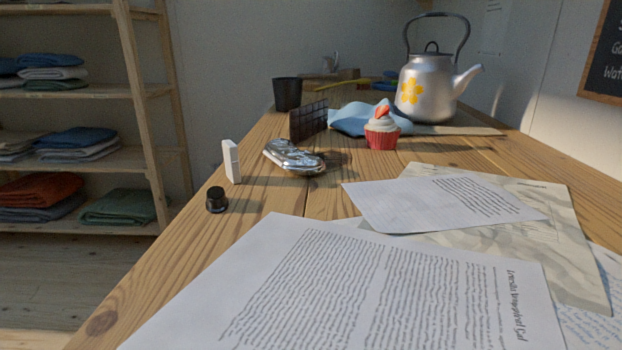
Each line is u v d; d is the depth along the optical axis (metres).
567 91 0.612
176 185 2.118
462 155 0.600
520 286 0.280
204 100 1.899
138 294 0.278
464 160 0.576
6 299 1.521
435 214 0.396
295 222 0.382
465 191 0.453
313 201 0.435
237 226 0.377
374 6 1.670
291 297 0.272
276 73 1.820
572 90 0.600
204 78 1.852
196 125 1.959
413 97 0.765
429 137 0.707
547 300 0.266
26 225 1.853
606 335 0.236
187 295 0.275
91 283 1.619
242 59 1.802
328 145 0.659
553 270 0.298
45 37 1.814
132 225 1.836
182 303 0.266
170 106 1.923
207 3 1.706
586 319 0.249
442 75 0.737
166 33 1.731
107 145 1.827
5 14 1.690
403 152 0.616
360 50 1.752
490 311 0.257
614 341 0.231
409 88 0.768
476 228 0.367
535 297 0.269
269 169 0.539
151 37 1.784
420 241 0.346
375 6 1.670
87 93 1.531
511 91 0.802
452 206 0.415
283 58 1.789
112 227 1.831
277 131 0.756
